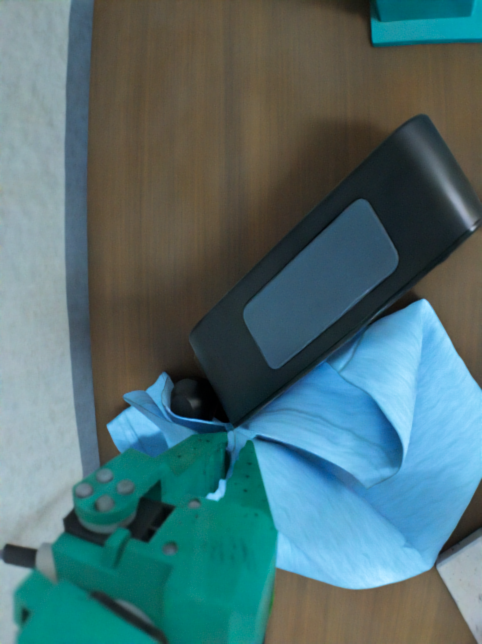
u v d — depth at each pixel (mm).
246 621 95
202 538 114
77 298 338
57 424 321
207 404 226
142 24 291
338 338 170
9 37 247
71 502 336
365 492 250
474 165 207
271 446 210
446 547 236
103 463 359
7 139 259
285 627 295
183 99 282
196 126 280
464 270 217
